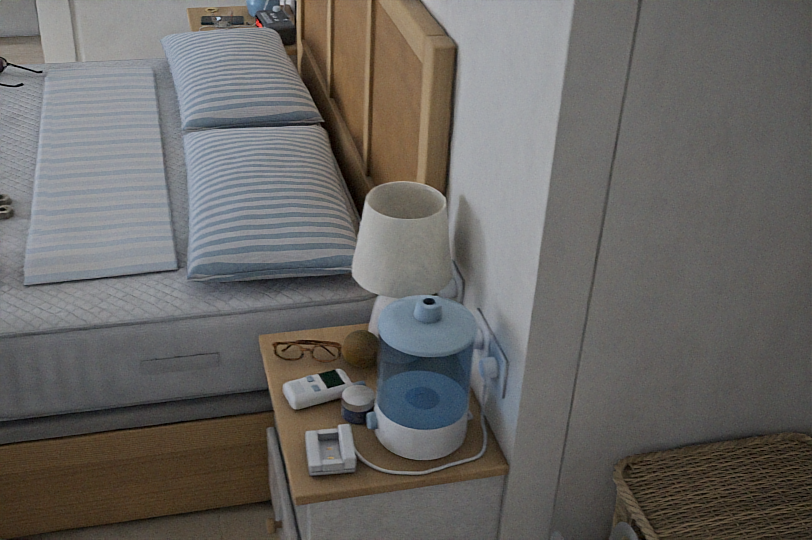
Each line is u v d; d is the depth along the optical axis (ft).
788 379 6.191
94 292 7.132
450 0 6.287
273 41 10.399
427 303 5.755
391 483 5.827
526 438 5.906
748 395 6.179
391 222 6.101
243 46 9.992
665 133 5.016
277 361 6.714
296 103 9.248
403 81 7.153
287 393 6.325
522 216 5.411
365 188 8.516
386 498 5.931
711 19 4.741
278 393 6.441
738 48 4.860
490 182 5.870
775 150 5.239
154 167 8.677
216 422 7.495
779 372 6.138
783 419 6.376
